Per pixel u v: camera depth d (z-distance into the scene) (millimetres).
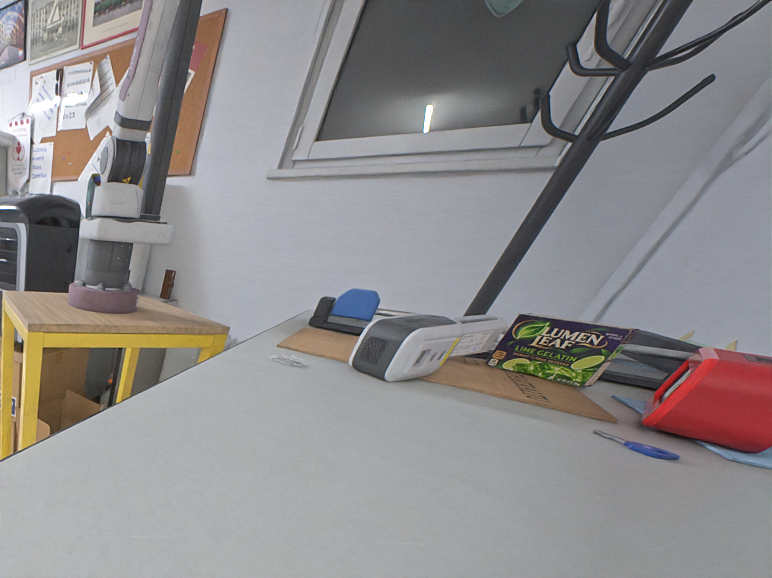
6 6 2220
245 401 321
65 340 668
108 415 275
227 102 1605
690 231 852
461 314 1303
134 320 726
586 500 218
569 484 233
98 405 1574
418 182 1285
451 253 1279
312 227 1524
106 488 195
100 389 2376
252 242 1692
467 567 162
